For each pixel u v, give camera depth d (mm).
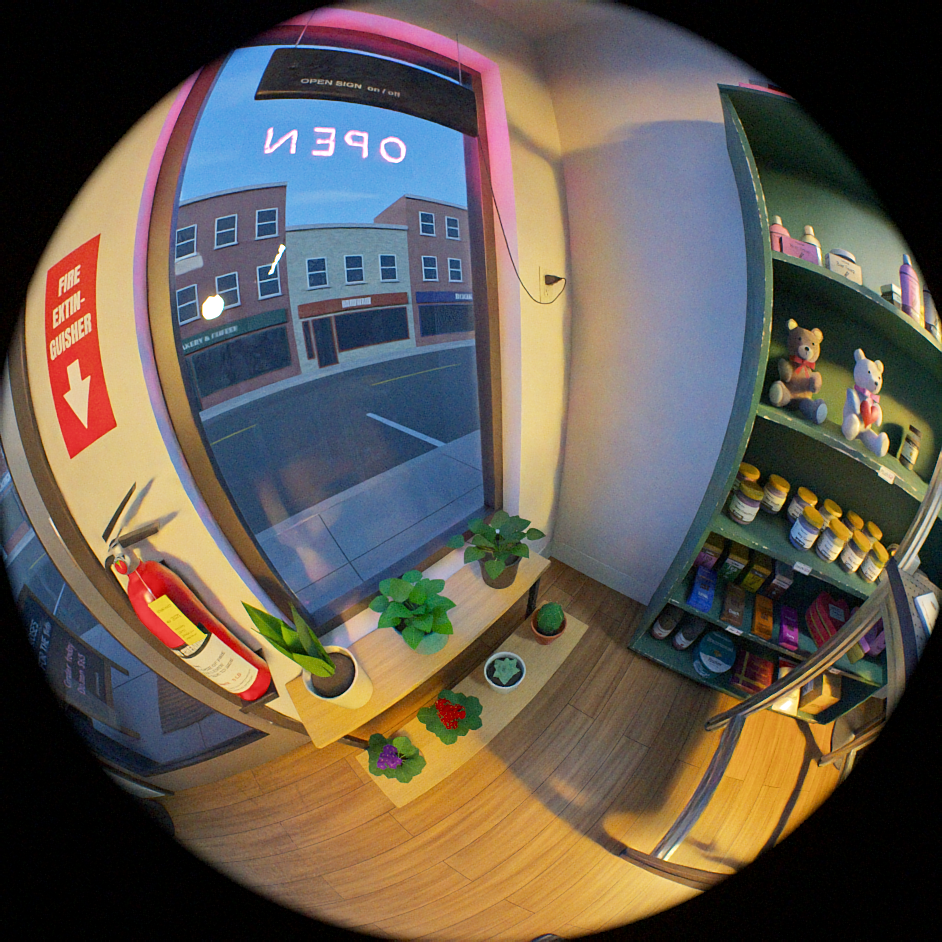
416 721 548
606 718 640
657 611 681
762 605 479
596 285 731
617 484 980
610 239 616
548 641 721
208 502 335
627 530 1013
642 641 813
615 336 770
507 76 232
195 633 197
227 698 303
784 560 350
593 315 790
